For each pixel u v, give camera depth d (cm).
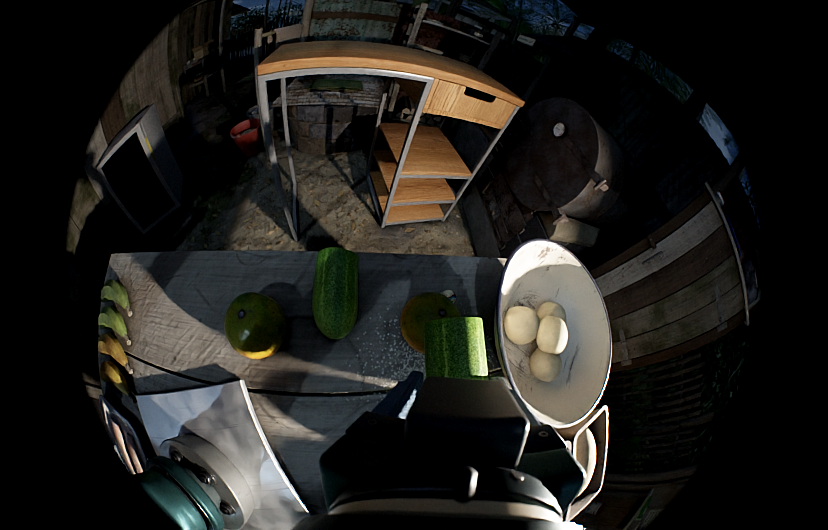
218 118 140.9
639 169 74.4
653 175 74.9
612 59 59.1
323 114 117.7
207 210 102.1
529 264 32.5
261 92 37.8
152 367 12.5
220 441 13.1
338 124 129.6
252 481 12.0
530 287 34.7
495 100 66.3
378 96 134.7
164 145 61.4
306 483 15.4
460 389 6.1
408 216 137.4
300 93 114.8
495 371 30.2
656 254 51.8
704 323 24.2
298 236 116.6
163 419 9.4
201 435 12.0
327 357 24.1
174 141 102.0
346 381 23.5
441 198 126.4
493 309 33.8
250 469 12.9
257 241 107.2
